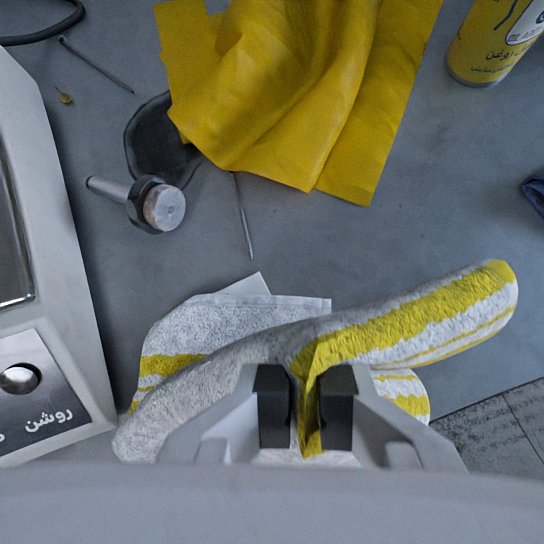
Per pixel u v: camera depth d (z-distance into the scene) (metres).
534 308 0.305
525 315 0.304
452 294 0.124
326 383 0.095
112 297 0.317
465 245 0.319
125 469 0.060
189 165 0.342
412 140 0.342
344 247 0.321
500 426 1.074
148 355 0.281
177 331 0.285
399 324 0.111
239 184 0.337
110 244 0.328
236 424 0.086
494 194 0.328
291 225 0.327
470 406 1.087
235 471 0.059
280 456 0.138
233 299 0.301
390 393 0.184
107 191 0.317
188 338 0.286
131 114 0.357
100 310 0.315
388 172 0.336
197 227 0.329
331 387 0.094
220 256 0.323
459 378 0.295
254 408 0.092
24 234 0.248
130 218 0.292
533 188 0.324
